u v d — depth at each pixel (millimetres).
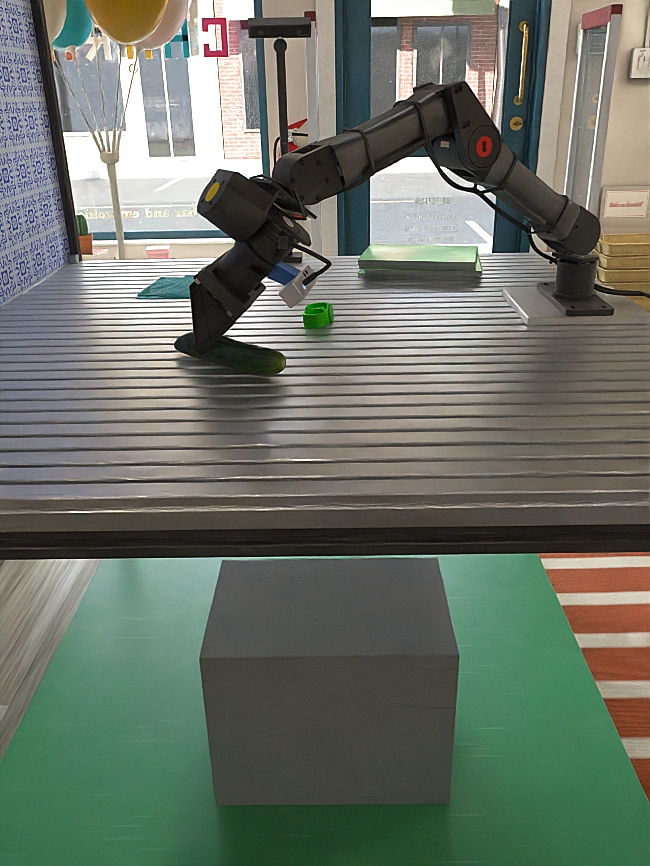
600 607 1887
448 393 911
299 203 914
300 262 1639
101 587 1624
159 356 1057
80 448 785
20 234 1419
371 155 937
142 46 2045
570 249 1163
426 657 999
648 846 1044
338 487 694
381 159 952
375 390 919
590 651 1740
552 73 3321
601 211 3562
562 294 1215
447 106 966
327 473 720
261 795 1107
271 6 3235
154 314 1264
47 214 1553
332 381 951
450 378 953
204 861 1036
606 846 1045
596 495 680
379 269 1468
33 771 1181
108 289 1447
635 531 704
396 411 857
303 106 3397
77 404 896
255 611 1089
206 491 691
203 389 934
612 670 1682
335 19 3254
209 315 980
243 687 1022
